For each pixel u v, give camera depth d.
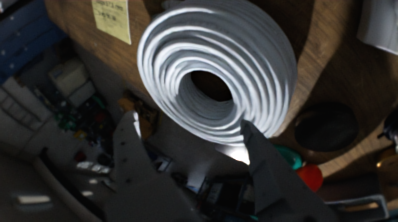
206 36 0.077
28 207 1.044
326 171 0.190
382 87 0.069
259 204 0.051
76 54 2.374
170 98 0.154
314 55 0.096
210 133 0.168
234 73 0.090
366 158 0.124
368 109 0.091
